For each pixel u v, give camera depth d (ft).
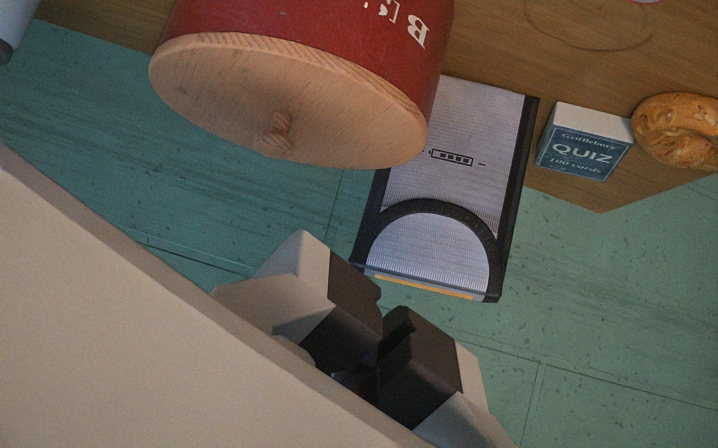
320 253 0.404
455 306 2.602
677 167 2.255
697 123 1.813
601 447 2.672
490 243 1.946
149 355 0.209
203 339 0.230
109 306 0.212
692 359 2.840
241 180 2.472
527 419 2.609
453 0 1.739
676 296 2.862
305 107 1.668
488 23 1.813
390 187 2.013
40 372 0.178
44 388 0.175
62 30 2.384
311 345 0.385
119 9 2.155
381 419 0.268
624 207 2.855
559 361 2.677
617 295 2.786
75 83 2.371
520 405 2.610
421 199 1.969
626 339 2.768
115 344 0.203
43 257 0.207
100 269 0.220
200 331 0.232
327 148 1.862
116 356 0.200
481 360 2.597
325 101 1.619
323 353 0.387
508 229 1.996
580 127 2.053
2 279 0.190
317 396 0.248
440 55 1.706
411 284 1.958
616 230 2.829
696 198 2.964
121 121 2.394
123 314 0.214
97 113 2.376
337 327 0.381
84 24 2.291
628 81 1.887
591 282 2.763
